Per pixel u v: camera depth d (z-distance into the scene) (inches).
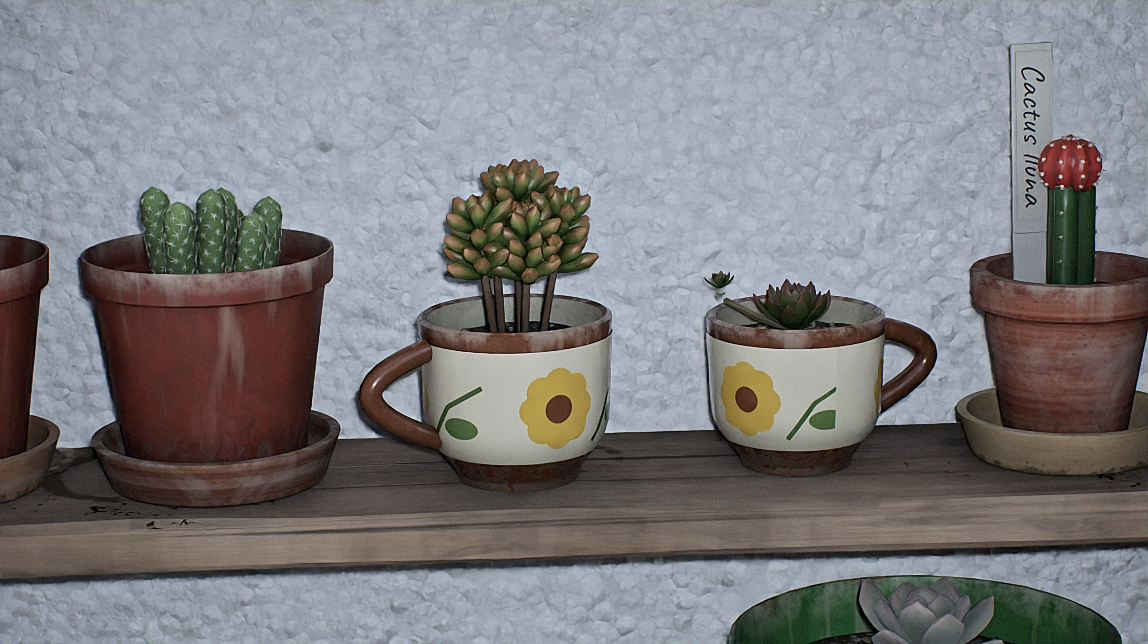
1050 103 40.60
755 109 41.74
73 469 40.87
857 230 42.20
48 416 42.27
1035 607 42.35
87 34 41.06
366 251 41.92
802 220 42.16
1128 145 42.10
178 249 38.43
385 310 42.16
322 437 40.51
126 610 42.96
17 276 38.53
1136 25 41.75
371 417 38.71
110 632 43.06
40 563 38.14
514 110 41.57
